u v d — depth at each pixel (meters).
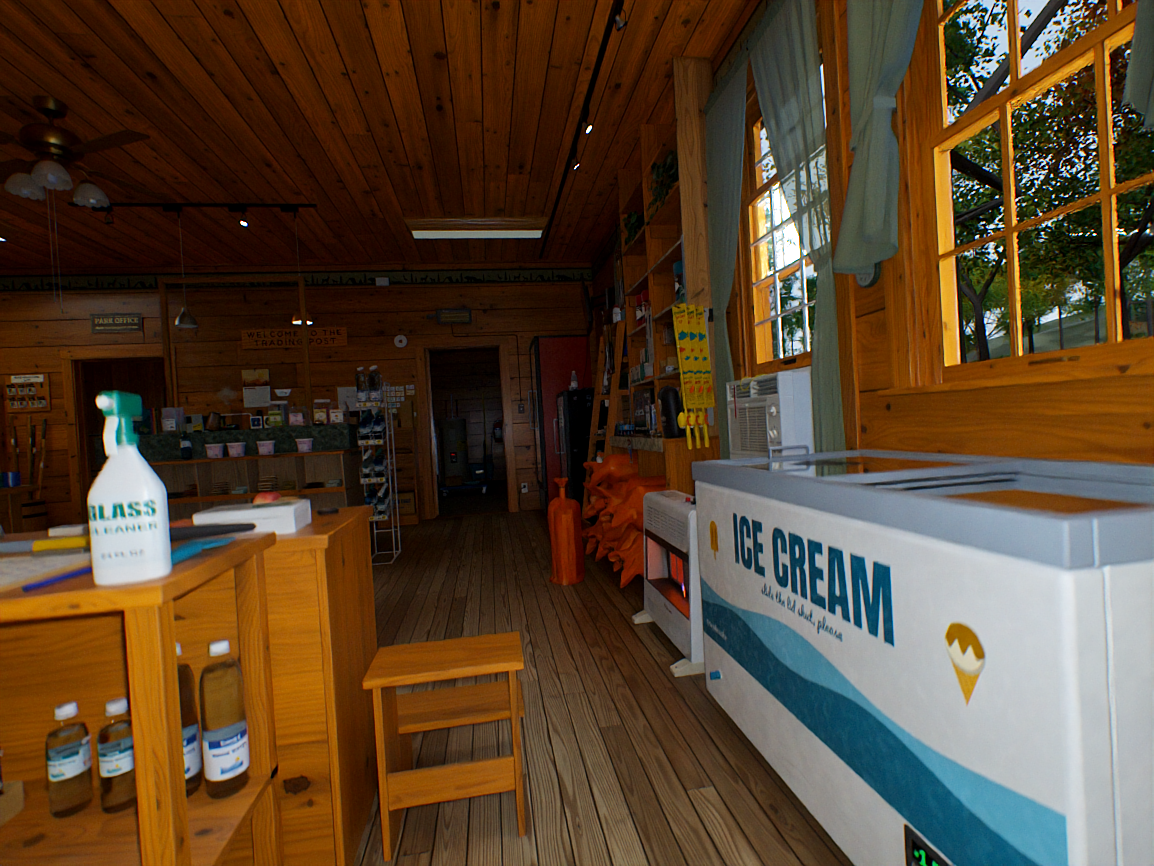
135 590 0.790
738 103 2.694
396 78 3.184
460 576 3.905
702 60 3.156
